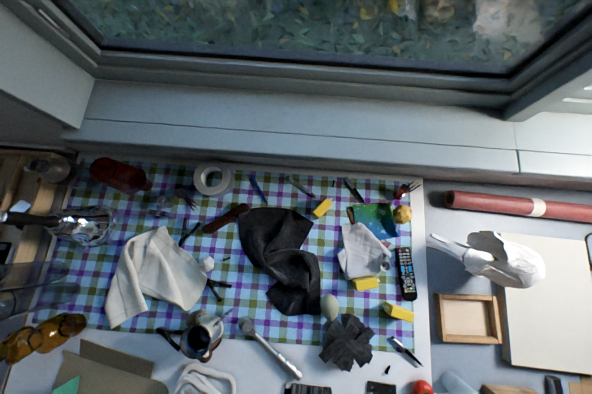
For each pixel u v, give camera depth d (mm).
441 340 756
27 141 810
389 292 761
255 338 726
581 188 860
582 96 570
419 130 603
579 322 738
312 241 795
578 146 597
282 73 569
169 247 783
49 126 673
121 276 749
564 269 775
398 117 611
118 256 778
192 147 588
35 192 823
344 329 702
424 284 770
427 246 823
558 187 869
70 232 676
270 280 765
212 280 750
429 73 550
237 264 775
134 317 736
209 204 820
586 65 435
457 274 802
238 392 696
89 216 722
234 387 686
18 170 823
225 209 816
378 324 739
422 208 828
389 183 844
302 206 821
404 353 724
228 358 716
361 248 783
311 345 726
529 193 870
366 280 712
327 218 813
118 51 556
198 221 806
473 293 789
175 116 606
